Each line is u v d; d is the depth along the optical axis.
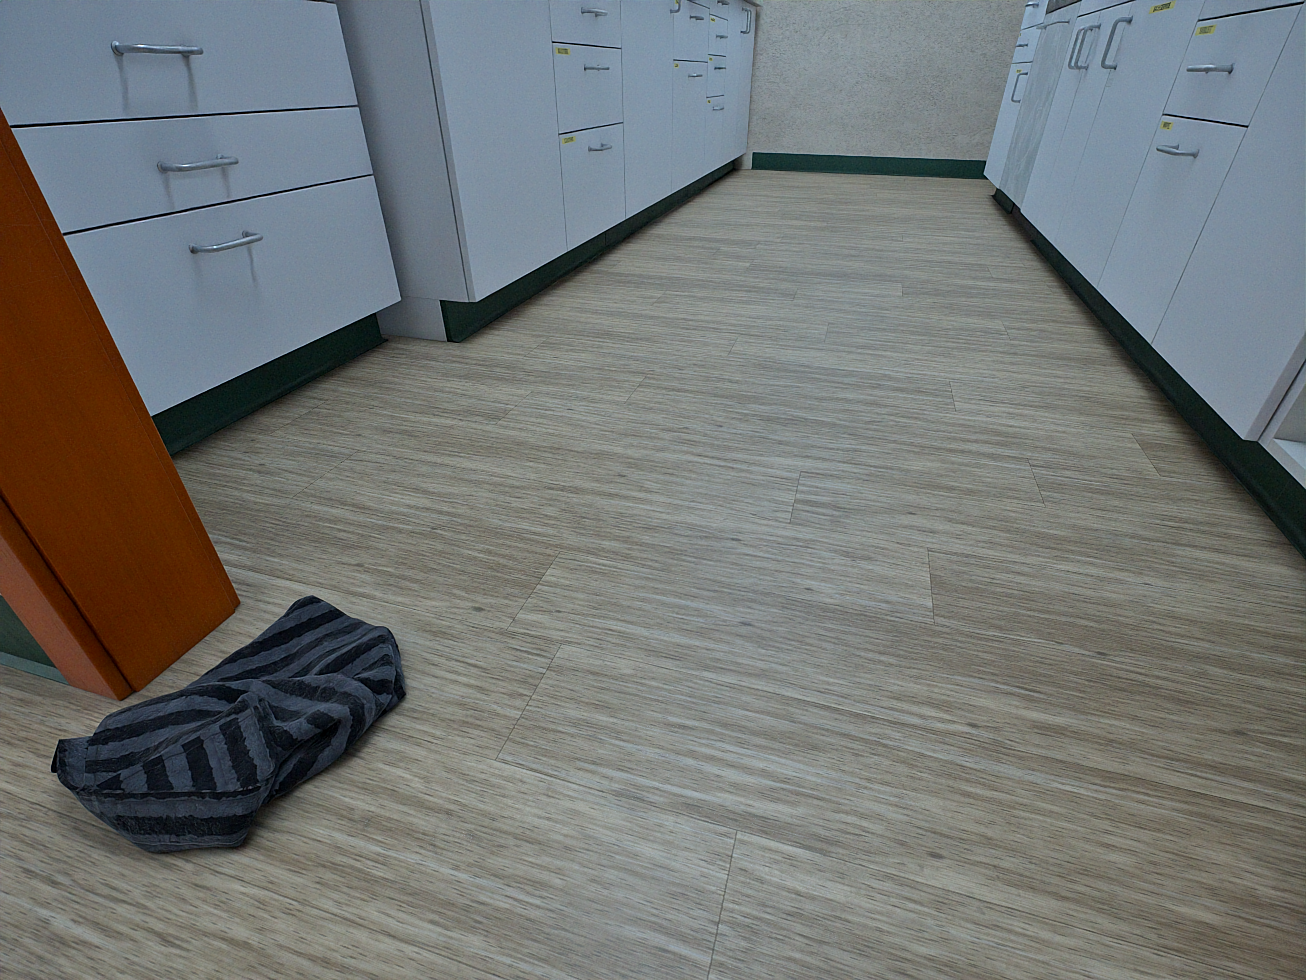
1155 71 1.421
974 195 3.399
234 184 1.022
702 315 1.689
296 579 0.804
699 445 1.099
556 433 1.133
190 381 1.004
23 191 0.502
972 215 2.915
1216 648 0.716
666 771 0.586
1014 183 2.611
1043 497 0.970
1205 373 1.035
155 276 0.929
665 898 0.496
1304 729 0.628
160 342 0.950
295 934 0.474
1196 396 1.196
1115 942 0.473
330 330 1.261
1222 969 0.459
